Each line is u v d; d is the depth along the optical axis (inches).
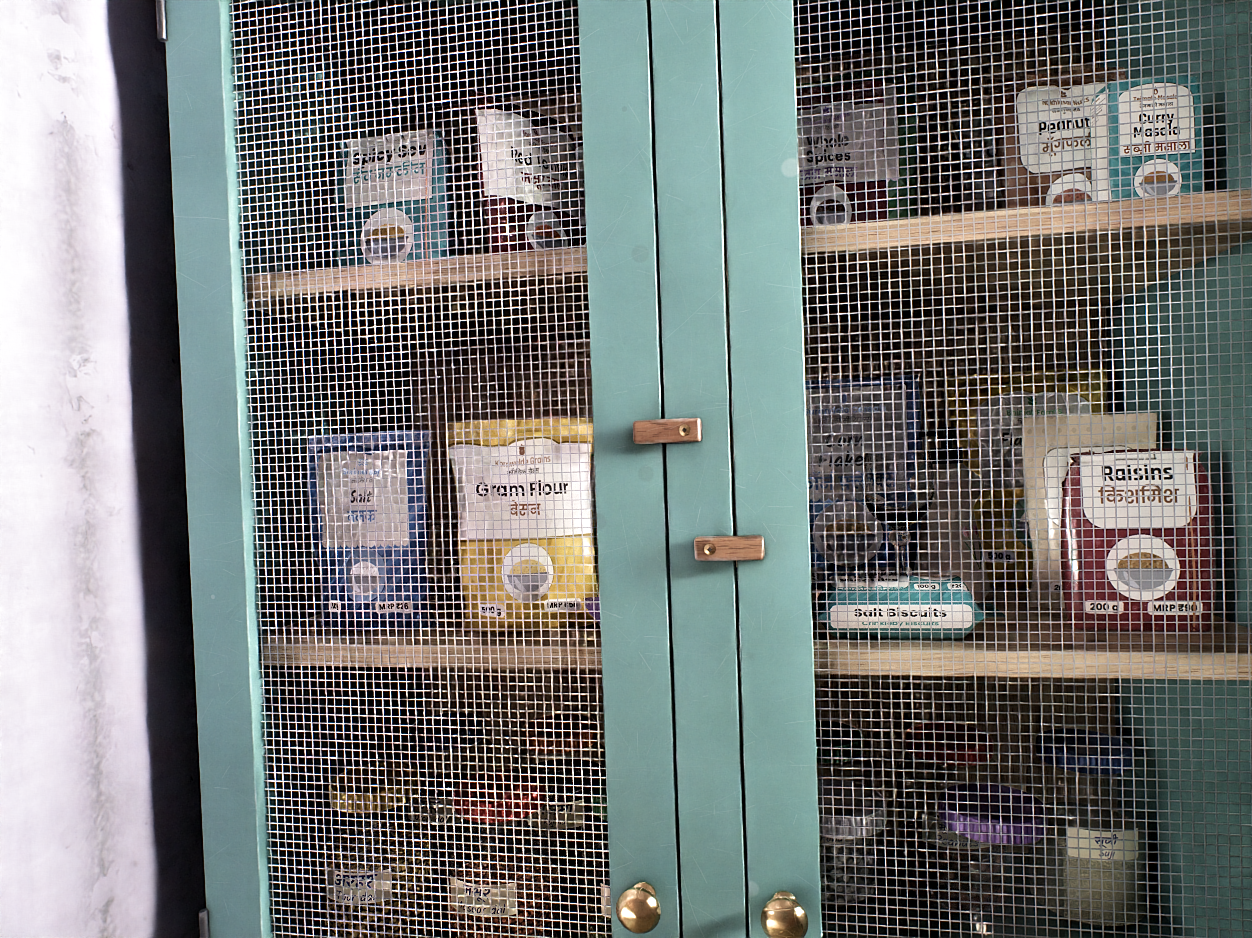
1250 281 25.58
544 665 26.46
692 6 24.48
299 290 28.58
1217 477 27.93
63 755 26.01
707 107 24.48
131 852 28.51
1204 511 25.69
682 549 24.99
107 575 27.88
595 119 25.14
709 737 24.99
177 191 27.96
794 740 24.50
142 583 29.37
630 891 24.53
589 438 30.54
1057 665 24.22
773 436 24.37
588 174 25.22
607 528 25.42
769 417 24.38
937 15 35.69
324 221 36.00
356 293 28.78
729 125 24.37
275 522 31.92
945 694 38.98
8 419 24.56
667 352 24.91
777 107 24.09
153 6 30.74
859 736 35.65
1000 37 37.73
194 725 31.68
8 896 24.09
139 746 29.00
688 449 24.87
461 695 43.68
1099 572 26.31
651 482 25.11
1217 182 27.33
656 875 25.42
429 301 30.65
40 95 25.93
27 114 25.47
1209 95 27.67
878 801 29.03
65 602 26.25
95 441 27.57
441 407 43.44
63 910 25.85
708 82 24.45
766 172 24.20
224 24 27.66
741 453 24.57
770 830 24.71
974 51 37.96
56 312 26.25
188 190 27.88
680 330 24.82
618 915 24.51
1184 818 31.11
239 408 27.81
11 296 24.77
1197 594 25.63
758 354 24.39
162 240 30.82
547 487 29.69
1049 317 37.66
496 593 26.67
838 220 28.23
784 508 24.37
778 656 24.52
